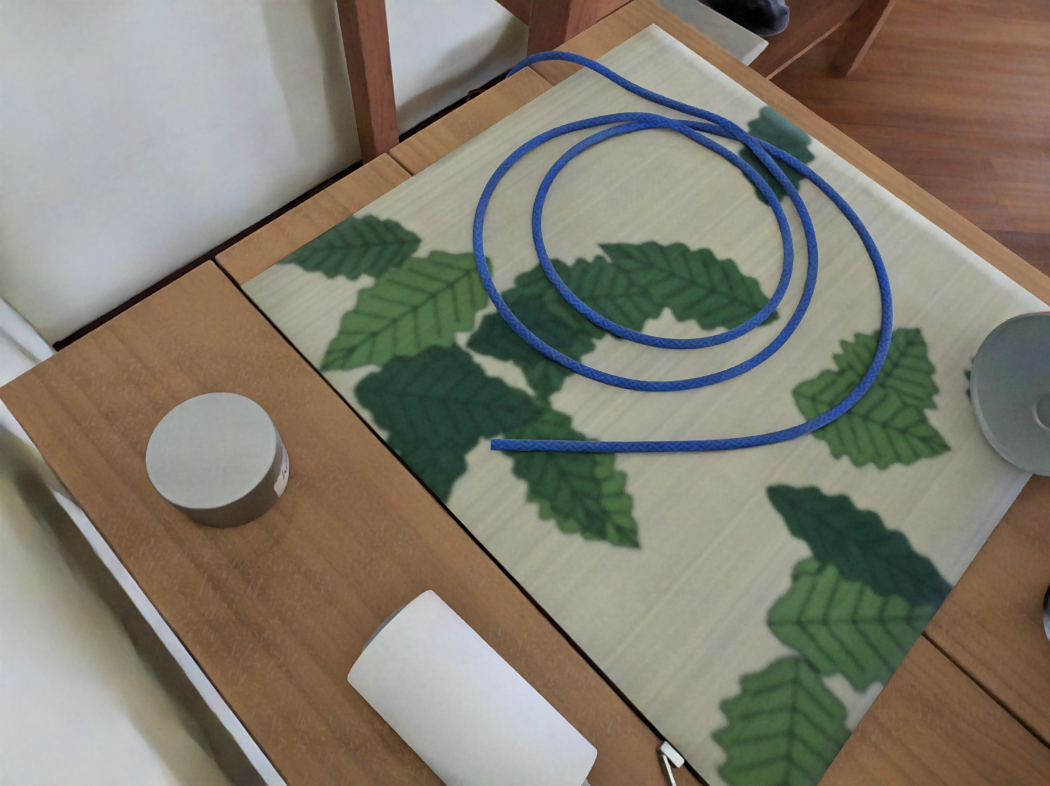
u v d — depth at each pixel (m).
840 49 1.767
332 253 0.444
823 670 0.355
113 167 1.046
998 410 0.412
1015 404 0.401
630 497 0.389
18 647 0.238
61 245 1.073
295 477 0.380
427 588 0.360
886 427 0.423
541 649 0.352
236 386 0.400
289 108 1.209
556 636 0.355
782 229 0.479
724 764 0.331
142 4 0.917
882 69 1.832
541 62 0.540
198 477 0.337
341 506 0.375
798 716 0.344
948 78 1.839
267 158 1.250
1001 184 1.683
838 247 0.482
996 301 0.473
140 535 0.360
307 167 1.337
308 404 0.399
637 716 0.343
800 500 0.397
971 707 0.358
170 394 0.395
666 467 0.399
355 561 0.363
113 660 0.311
